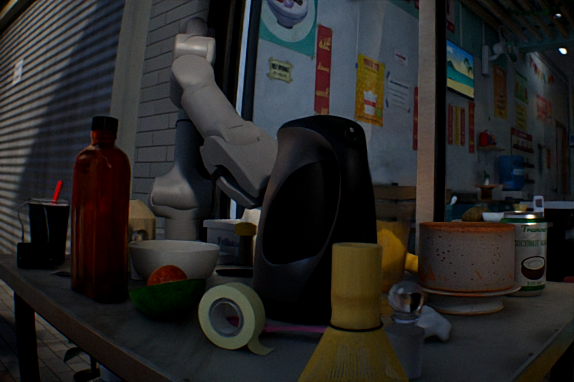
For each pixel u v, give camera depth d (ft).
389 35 10.791
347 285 0.904
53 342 6.724
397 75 10.980
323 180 1.606
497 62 16.605
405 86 11.239
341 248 0.921
